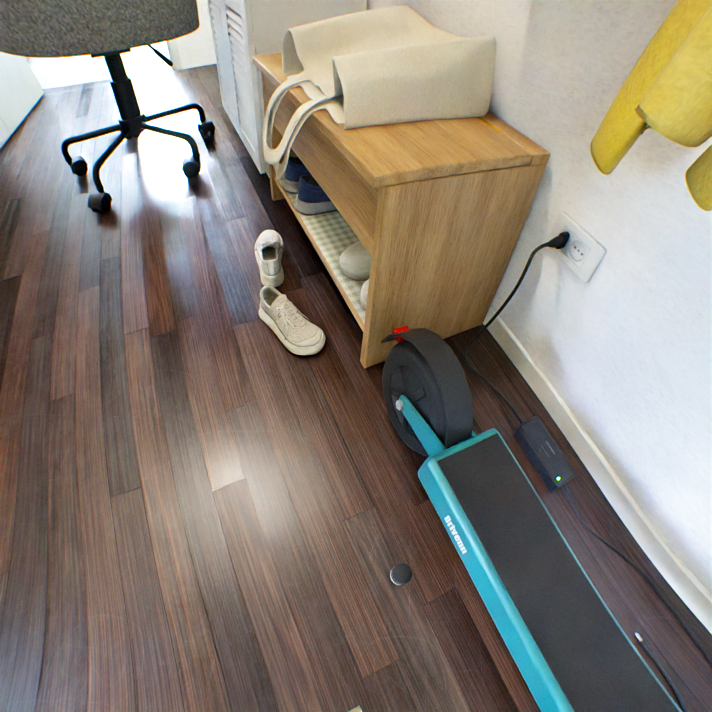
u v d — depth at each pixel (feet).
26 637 1.745
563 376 2.513
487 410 2.718
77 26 2.715
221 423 2.594
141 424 2.552
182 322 3.110
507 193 2.116
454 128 2.084
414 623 1.900
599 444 2.322
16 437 2.414
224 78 4.724
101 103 6.390
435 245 2.205
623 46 1.494
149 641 1.772
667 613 1.901
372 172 1.700
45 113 6.138
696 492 1.742
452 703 1.662
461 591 2.000
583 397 2.375
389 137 1.942
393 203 1.844
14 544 2.002
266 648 1.800
